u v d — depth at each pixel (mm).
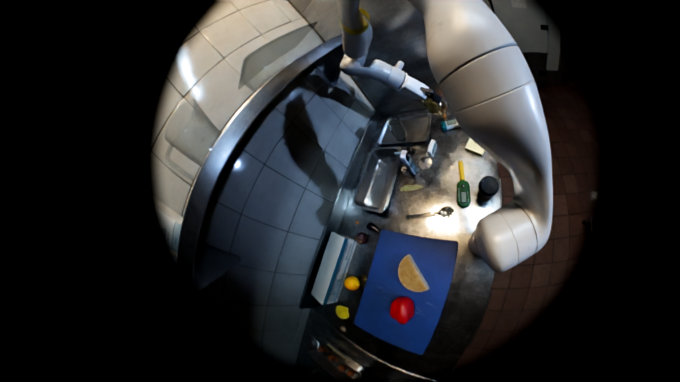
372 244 518
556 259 331
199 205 95
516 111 63
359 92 842
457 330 180
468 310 212
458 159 526
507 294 466
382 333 255
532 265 470
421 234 448
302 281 450
